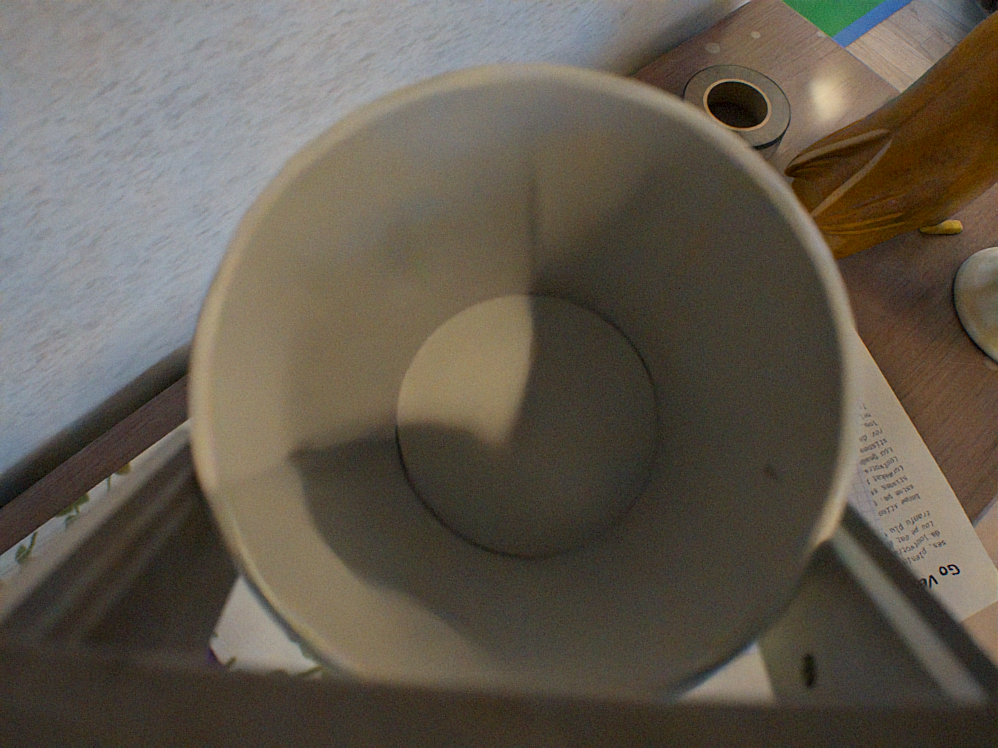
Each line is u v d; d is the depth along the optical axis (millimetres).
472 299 174
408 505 163
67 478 392
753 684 352
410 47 373
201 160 337
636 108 94
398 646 97
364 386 152
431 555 146
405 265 138
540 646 108
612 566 141
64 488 389
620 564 139
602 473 171
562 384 174
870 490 389
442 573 139
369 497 142
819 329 92
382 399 165
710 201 103
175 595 84
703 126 91
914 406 409
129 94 285
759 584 89
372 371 154
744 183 93
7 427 374
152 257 360
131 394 428
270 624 363
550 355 175
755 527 101
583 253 147
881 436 401
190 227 363
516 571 156
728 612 90
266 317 105
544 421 174
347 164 100
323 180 99
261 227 94
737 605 90
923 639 66
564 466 172
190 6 275
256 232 94
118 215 327
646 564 129
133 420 405
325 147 94
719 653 84
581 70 93
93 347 377
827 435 90
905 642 66
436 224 130
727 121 486
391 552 131
